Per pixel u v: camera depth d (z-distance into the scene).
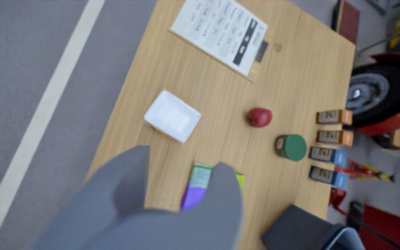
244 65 0.400
